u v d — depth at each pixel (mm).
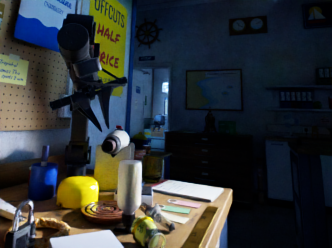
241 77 4462
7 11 857
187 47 4972
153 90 8966
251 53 4504
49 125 1004
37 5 892
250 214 3218
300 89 4108
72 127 829
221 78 4585
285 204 3535
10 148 867
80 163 852
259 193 3651
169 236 527
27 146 930
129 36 1714
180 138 3883
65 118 1088
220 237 710
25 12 850
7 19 856
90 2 1324
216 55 4728
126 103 1633
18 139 897
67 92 1093
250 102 4343
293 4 4416
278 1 4519
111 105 1467
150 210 580
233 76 4515
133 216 535
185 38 5026
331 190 3340
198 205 719
